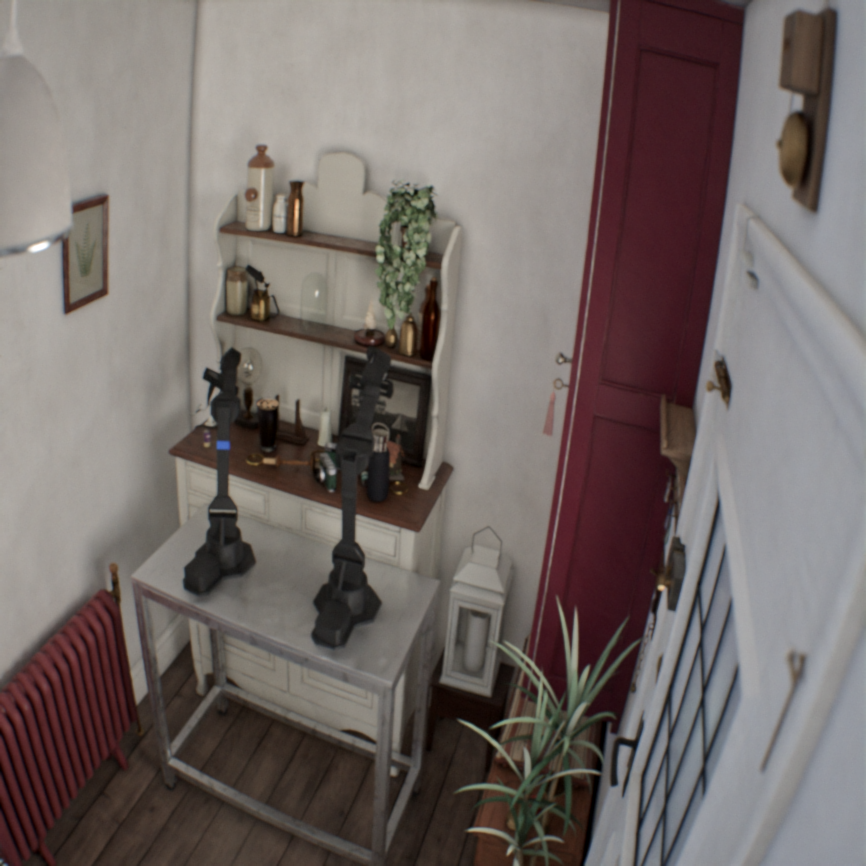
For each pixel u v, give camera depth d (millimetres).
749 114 1234
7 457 1950
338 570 2165
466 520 2793
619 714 1982
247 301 2750
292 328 2595
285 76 2472
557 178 2312
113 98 2143
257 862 2306
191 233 2784
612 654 1941
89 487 2404
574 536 1862
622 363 1697
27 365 1990
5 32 1578
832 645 435
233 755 2716
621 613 1895
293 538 2480
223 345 2736
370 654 2038
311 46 2410
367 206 2493
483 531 2786
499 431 2643
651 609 1673
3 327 1853
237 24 2459
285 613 2141
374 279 2576
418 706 2521
